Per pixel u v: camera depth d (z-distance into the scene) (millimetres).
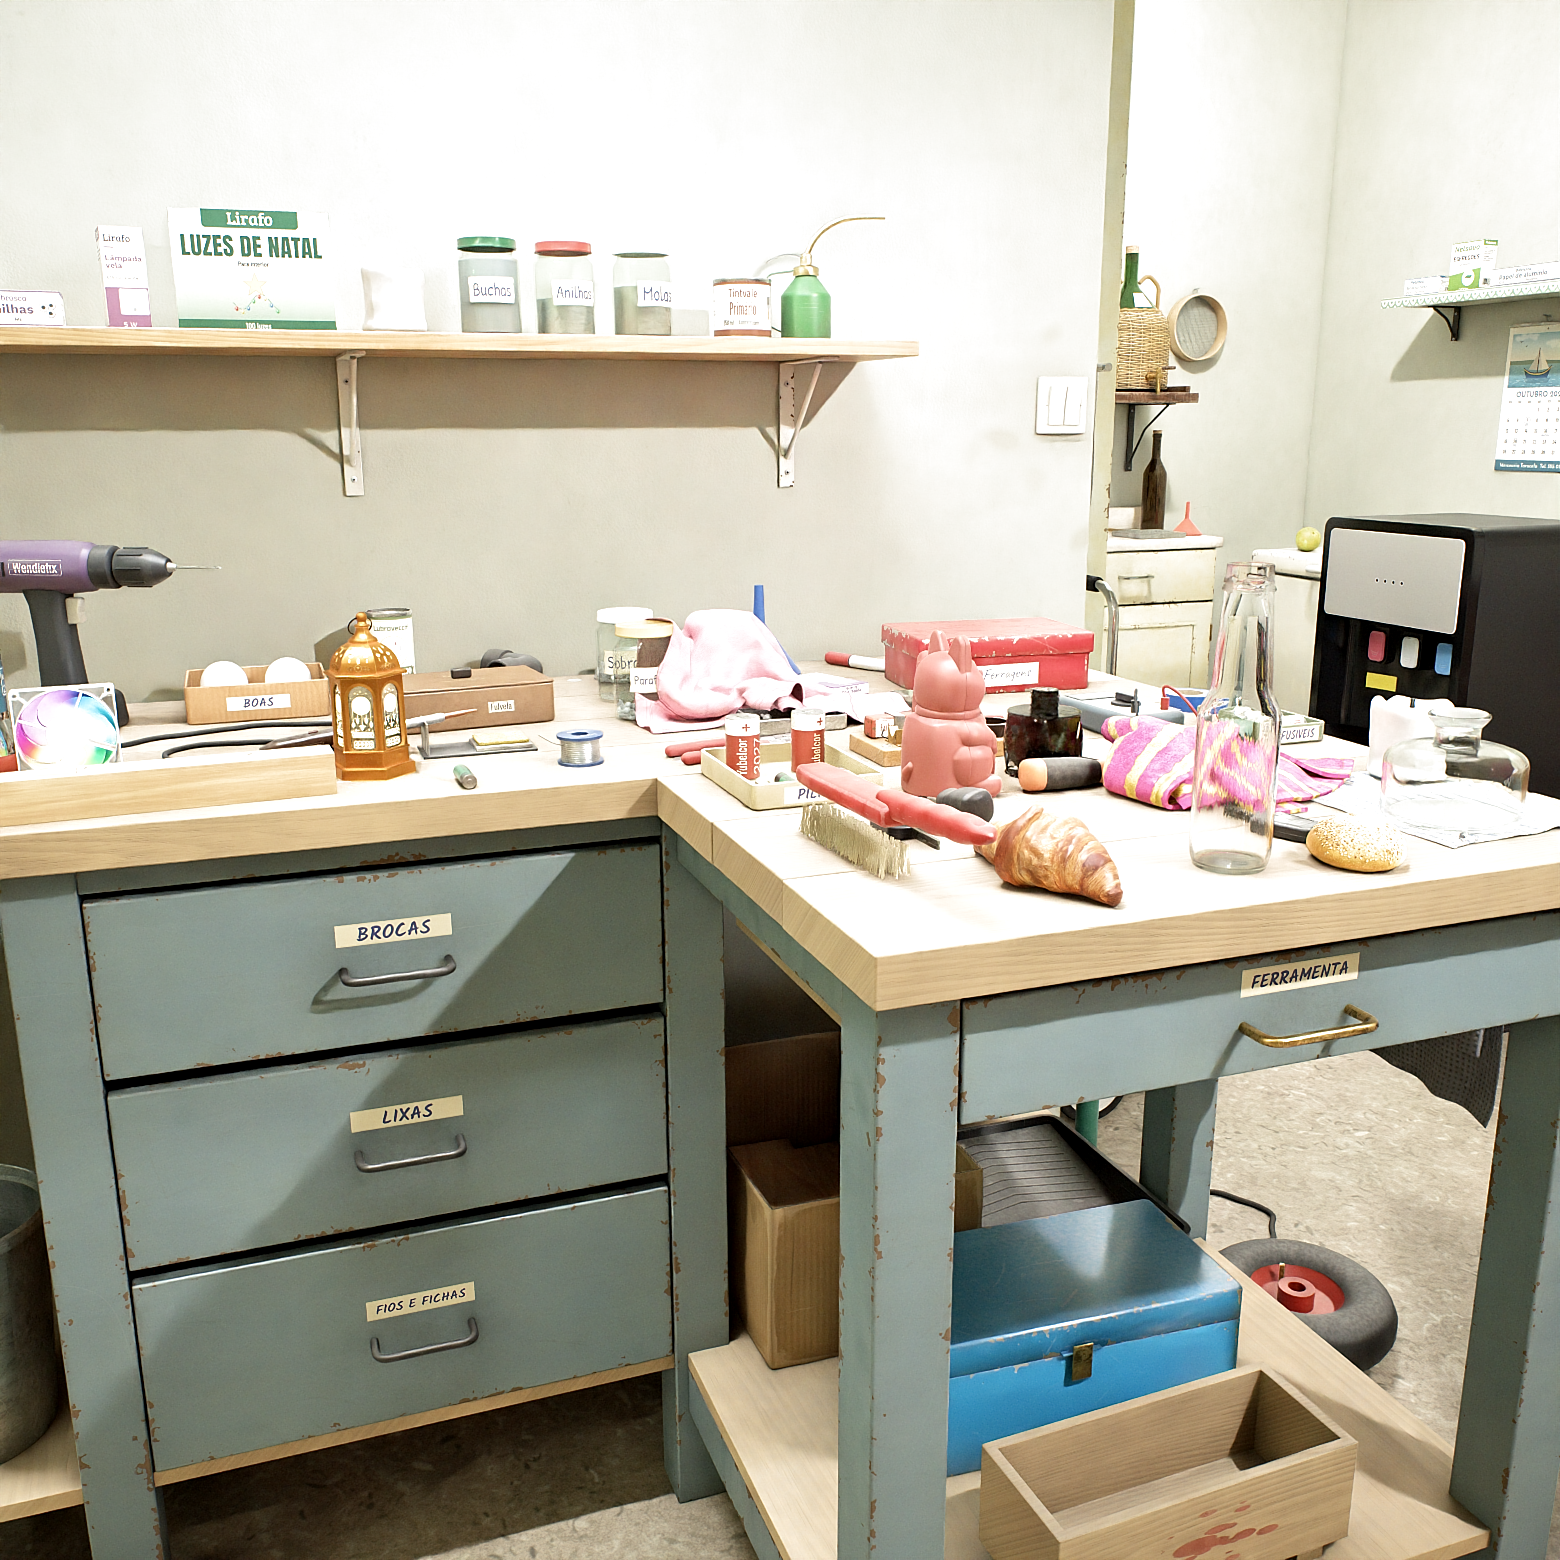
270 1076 1401
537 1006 1479
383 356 1806
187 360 1755
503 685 1658
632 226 1898
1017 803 1322
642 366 1944
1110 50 2069
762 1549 1426
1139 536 4262
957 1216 1642
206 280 1616
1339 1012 1139
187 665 1835
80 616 1619
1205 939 1037
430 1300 1514
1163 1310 1474
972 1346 1413
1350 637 3036
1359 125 4535
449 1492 1704
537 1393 1589
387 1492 1705
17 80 1631
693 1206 1596
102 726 1431
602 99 1849
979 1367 1421
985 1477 1323
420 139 1787
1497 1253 1335
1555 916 1197
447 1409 1555
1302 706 4118
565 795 1400
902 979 957
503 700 1662
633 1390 1883
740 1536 1635
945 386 2101
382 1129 1452
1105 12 2053
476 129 1806
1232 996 1098
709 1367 1614
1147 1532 1245
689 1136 1574
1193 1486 1398
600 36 1831
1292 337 4750
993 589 2204
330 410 1823
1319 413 4814
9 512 1727
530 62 1810
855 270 2015
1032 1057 1046
